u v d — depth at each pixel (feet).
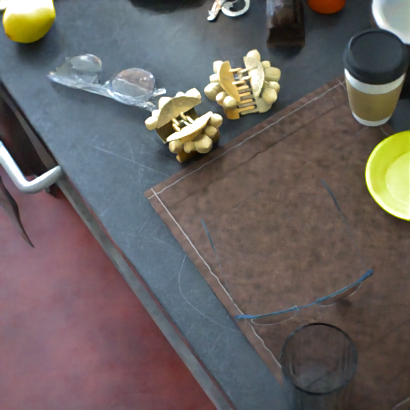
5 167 3.583
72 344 6.205
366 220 3.252
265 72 3.472
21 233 4.409
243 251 3.244
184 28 3.757
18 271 6.506
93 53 3.744
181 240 3.289
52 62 3.744
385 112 3.327
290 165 3.388
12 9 3.682
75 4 3.878
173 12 3.803
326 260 3.196
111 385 6.042
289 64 3.619
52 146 3.551
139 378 6.045
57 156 3.529
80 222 6.641
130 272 6.195
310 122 3.467
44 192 6.790
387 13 3.556
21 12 3.665
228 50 3.681
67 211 6.695
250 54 3.499
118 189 3.431
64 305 6.347
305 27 3.697
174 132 3.514
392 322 3.063
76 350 6.182
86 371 6.106
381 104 3.262
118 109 3.601
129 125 3.560
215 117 3.368
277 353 3.055
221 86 3.462
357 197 3.298
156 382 6.021
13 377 6.135
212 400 5.830
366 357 3.016
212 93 3.450
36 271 6.491
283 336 3.081
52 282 6.438
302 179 3.356
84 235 6.588
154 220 3.354
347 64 3.175
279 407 2.983
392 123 3.445
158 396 5.974
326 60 3.610
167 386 6.000
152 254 3.290
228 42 3.700
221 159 3.430
